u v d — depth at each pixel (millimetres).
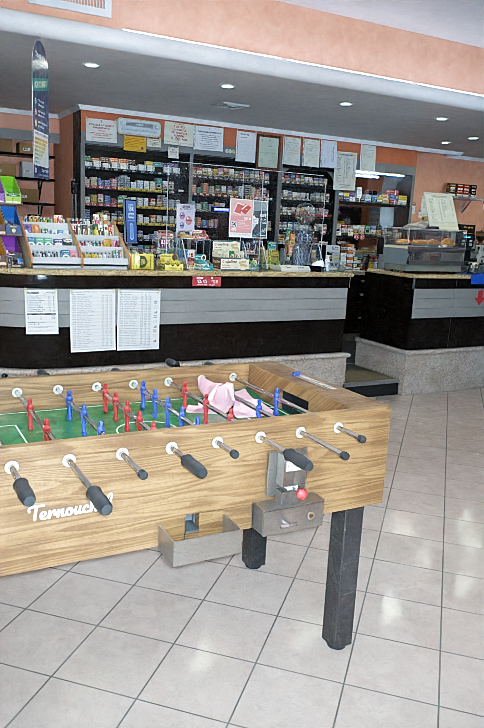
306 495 2001
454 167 9123
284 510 2030
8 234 4571
